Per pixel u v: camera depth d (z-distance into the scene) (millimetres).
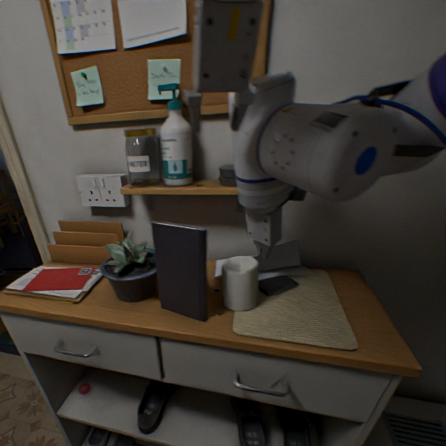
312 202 644
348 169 287
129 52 581
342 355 441
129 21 553
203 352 538
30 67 664
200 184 622
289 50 517
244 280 511
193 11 518
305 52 512
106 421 870
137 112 635
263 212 506
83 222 817
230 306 557
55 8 577
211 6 263
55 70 652
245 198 487
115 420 871
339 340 465
